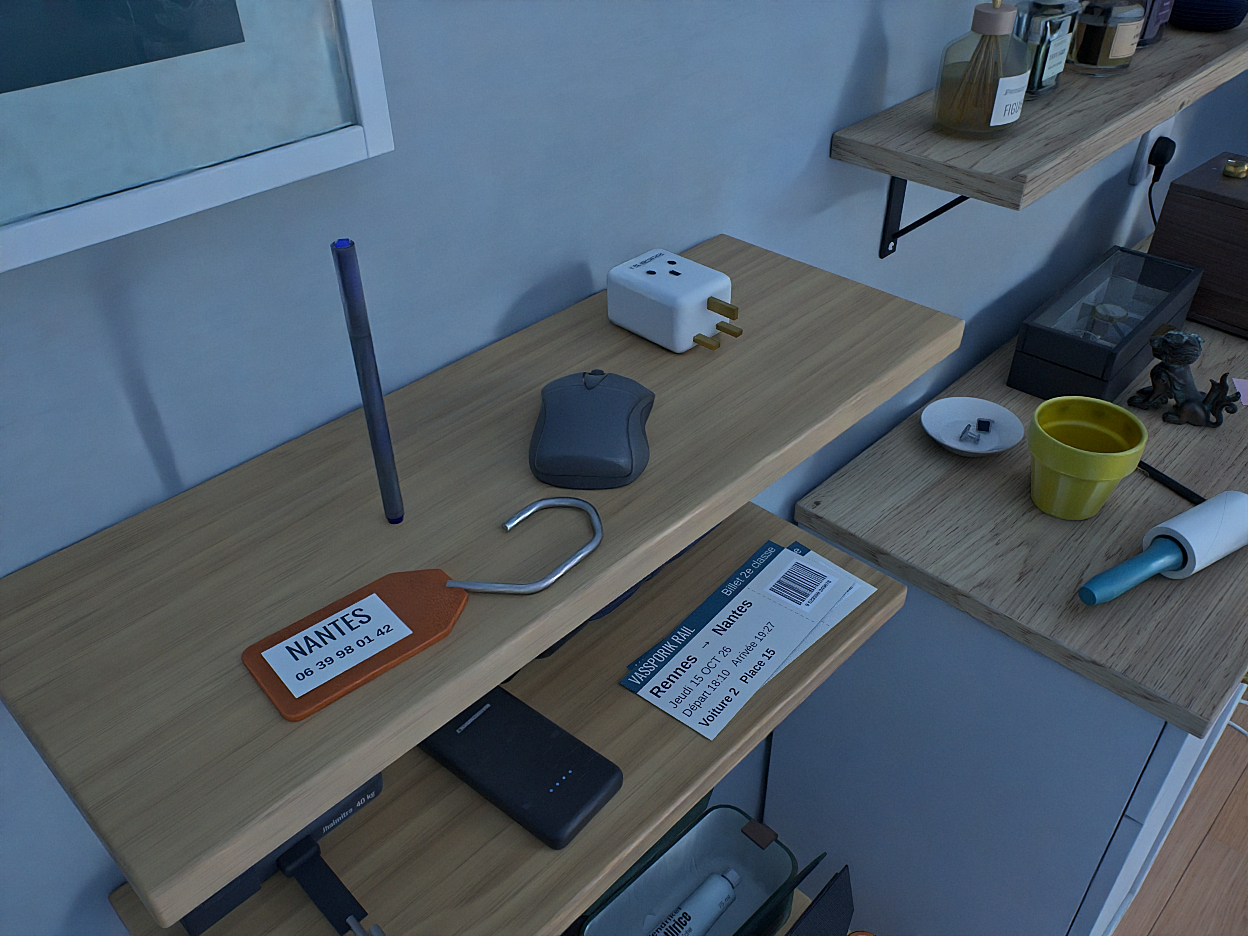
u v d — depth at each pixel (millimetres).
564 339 656
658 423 577
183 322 499
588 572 479
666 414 585
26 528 486
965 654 996
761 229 826
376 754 409
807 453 579
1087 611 926
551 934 599
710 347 625
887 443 1138
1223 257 1279
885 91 875
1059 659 905
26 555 491
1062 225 1318
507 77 578
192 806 381
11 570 489
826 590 807
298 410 570
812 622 779
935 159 787
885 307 682
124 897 612
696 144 723
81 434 486
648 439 565
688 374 619
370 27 473
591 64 620
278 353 545
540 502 514
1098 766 942
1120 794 939
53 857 578
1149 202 1459
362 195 542
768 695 725
